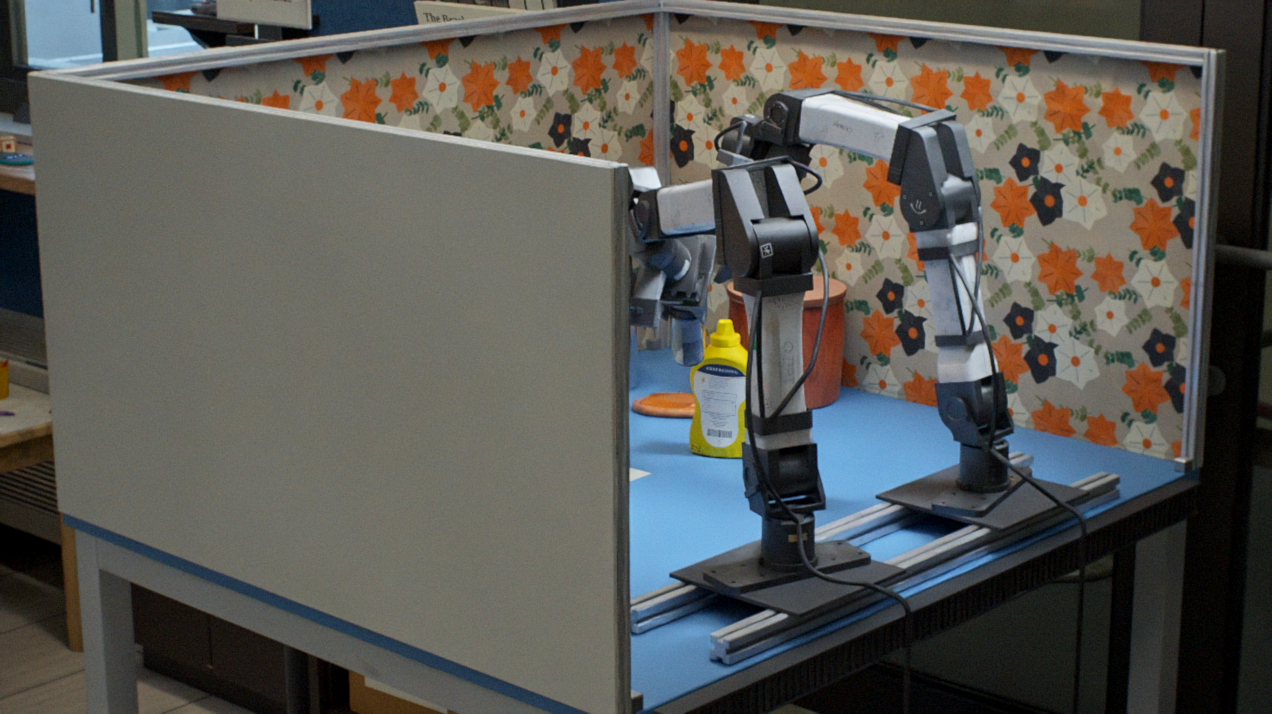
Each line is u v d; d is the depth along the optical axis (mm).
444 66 3411
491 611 2482
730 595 2646
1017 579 2850
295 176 2570
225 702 4422
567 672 2418
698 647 2581
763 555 2695
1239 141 3240
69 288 2927
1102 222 3240
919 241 2940
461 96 3446
